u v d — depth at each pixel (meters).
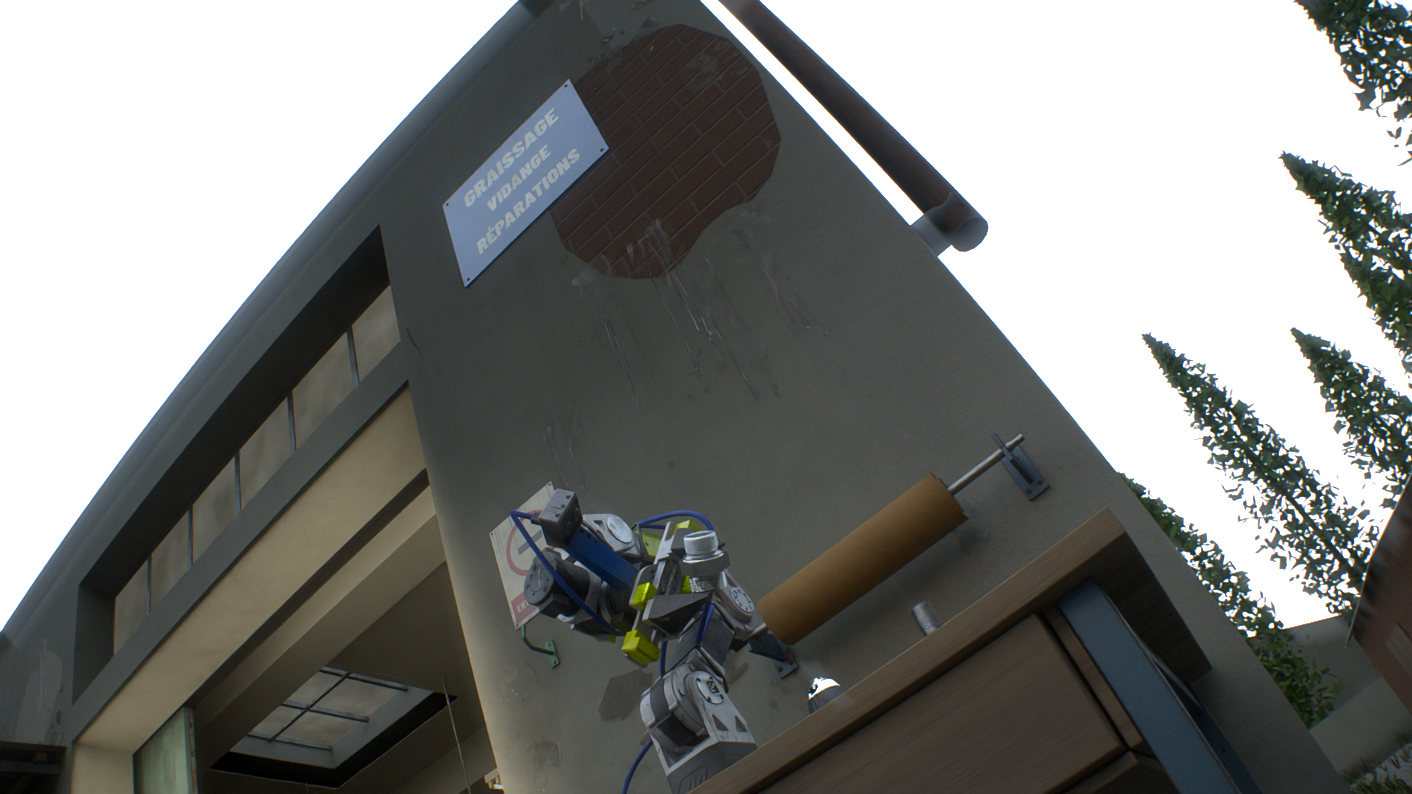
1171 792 0.871
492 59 3.191
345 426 2.788
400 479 2.957
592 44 2.801
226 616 3.128
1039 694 0.619
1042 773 0.595
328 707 6.579
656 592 0.895
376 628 5.391
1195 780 0.546
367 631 5.381
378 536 4.454
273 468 3.389
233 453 3.655
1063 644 0.645
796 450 1.741
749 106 2.216
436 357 2.615
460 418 2.427
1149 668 0.595
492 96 3.065
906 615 1.479
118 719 3.341
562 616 0.940
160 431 3.840
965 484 1.407
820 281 1.866
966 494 1.498
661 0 2.667
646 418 2.010
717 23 2.444
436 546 4.424
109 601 3.973
